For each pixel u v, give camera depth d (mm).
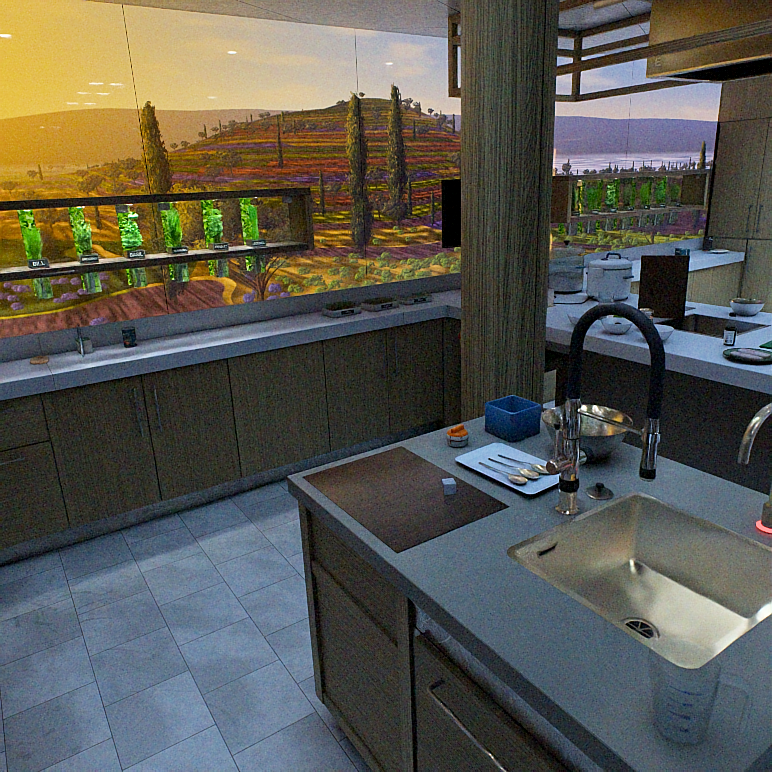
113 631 2553
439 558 1398
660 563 1621
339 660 1859
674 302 3408
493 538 1466
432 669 1348
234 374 3397
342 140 3856
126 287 3369
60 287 3195
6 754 2011
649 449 1321
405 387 4074
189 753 1987
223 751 1989
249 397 3479
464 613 1218
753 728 943
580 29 4006
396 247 4260
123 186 3244
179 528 3307
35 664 2392
